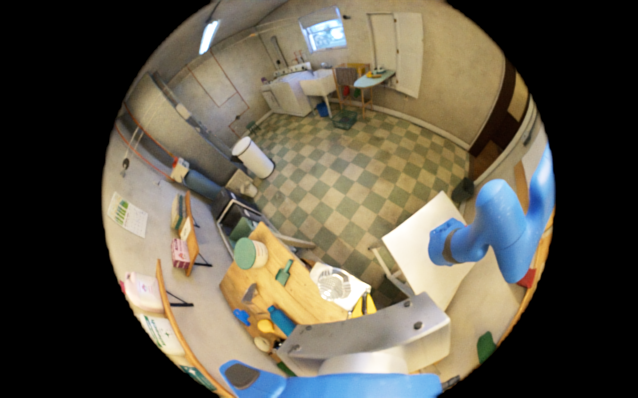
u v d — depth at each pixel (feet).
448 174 4.452
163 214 1.676
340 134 6.880
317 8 2.063
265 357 1.001
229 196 4.157
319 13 2.425
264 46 5.625
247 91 7.616
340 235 4.676
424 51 2.361
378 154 5.740
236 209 4.262
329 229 4.867
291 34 4.236
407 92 4.407
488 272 1.073
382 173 5.293
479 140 3.454
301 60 6.242
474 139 3.738
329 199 5.385
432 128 5.460
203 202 4.148
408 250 1.401
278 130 8.751
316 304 1.461
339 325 0.240
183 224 1.885
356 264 4.113
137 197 0.863
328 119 7.797
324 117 8.012
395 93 5.361
